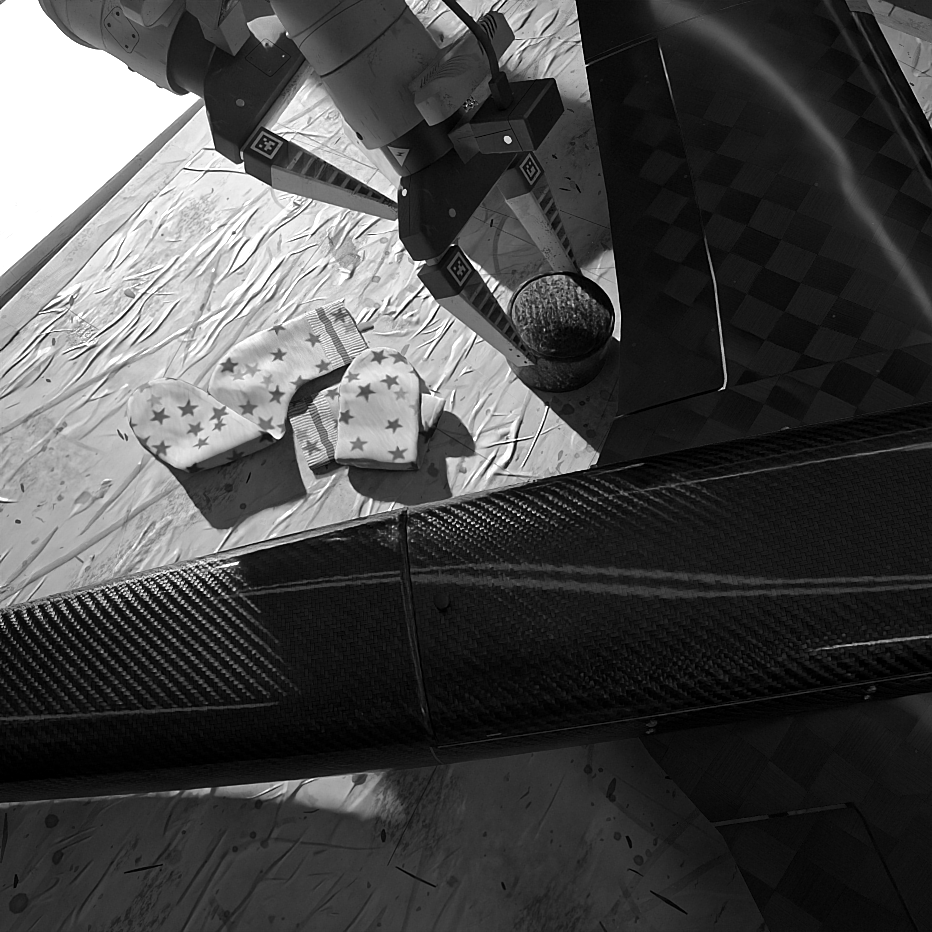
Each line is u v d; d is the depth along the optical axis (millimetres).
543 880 535
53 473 647
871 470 439
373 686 431
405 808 552
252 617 451
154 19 564
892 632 413
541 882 535
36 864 540
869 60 616
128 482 644
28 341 693
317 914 528
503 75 499
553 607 432
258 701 436
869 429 455
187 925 526
